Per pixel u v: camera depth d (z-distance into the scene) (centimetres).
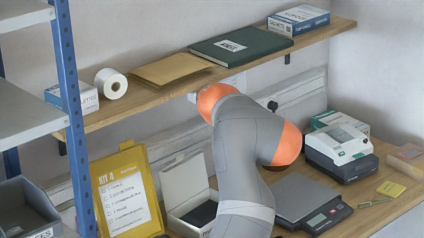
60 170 244.1
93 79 241.8
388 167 285.8
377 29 296.8
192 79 242.3
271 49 258.7
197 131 273.9
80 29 232.7
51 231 195.6
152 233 242.0
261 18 285.7
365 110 315.0
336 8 309.0
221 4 269.5
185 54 254.9
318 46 314.0
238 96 202.9
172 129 270.4
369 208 261.5
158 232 242.2
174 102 268.8
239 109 182.9
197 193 262.5
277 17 278.0
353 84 315.4
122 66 248.1
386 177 279.4
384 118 308.7
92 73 240.9
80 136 185.2
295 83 303.9
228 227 173.7
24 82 225.2
